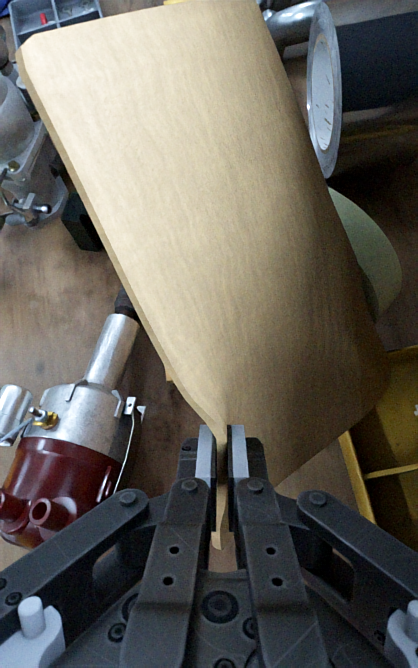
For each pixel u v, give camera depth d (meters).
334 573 0.133
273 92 0.164
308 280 0.188
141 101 0.122
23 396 0.286
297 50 0.461
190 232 0.140
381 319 0.344
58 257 0.399
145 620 0.089
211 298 0.153
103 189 0.117
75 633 0.118
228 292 0.160
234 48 0.147
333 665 0.089
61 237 0.407
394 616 0.106
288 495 0.305
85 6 0.515
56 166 0.439
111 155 0.118
